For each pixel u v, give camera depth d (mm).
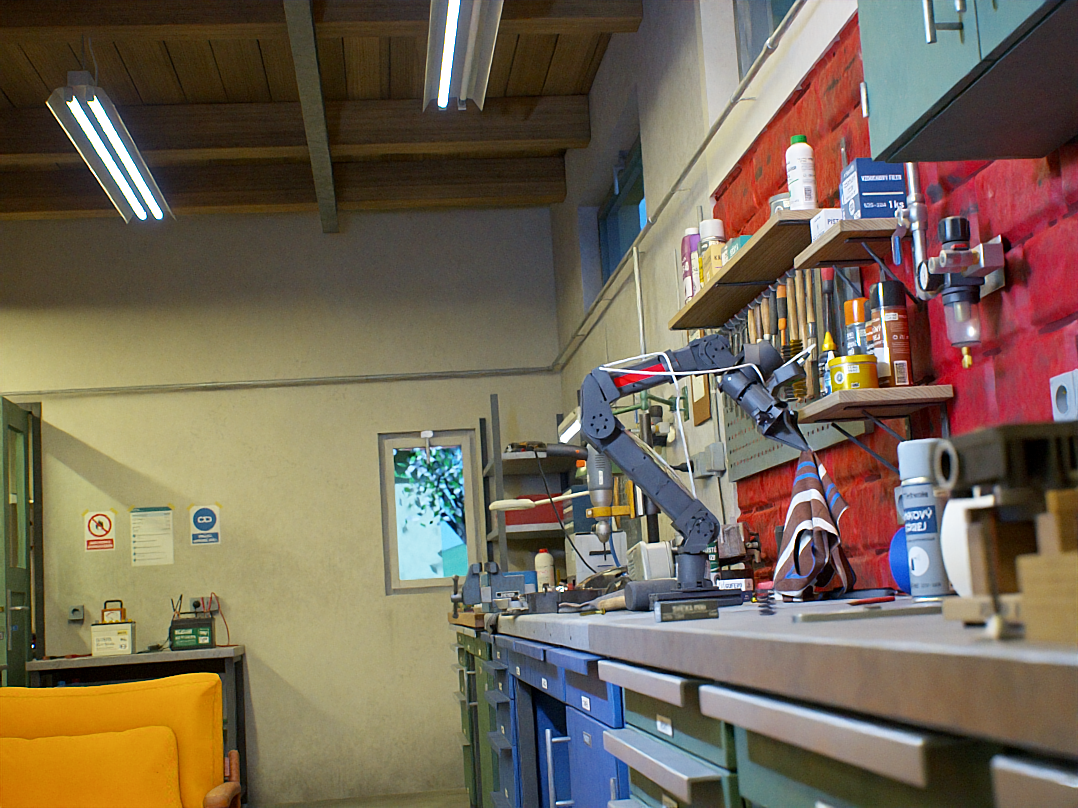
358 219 7952
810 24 3250
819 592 2637
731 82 4270
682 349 2686
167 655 6999
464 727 6428
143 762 3685
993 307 2380
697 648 1312
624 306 5833
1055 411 2077
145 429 7669
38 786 3615
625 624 1720
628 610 3053
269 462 7721
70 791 3618
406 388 7858
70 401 7644
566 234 7447
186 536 7620
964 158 2134
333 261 7905
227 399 7740
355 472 7766
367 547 7721
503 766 4344
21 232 7732
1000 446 839
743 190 3924
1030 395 2262
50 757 3659
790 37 3406
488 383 7914
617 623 1788
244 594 7615
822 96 3208
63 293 7715
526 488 7861
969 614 921
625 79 5566
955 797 816
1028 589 700
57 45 5567
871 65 2111
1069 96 1882
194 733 3834
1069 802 603
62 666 6937
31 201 7045
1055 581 670
